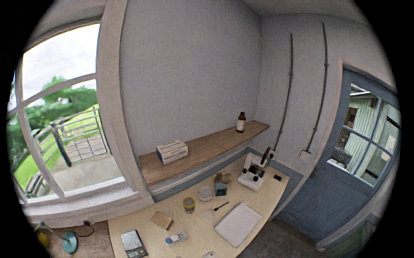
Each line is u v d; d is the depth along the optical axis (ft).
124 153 1.327
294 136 2.602
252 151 4.024
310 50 1.501
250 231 1.525
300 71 1.986
